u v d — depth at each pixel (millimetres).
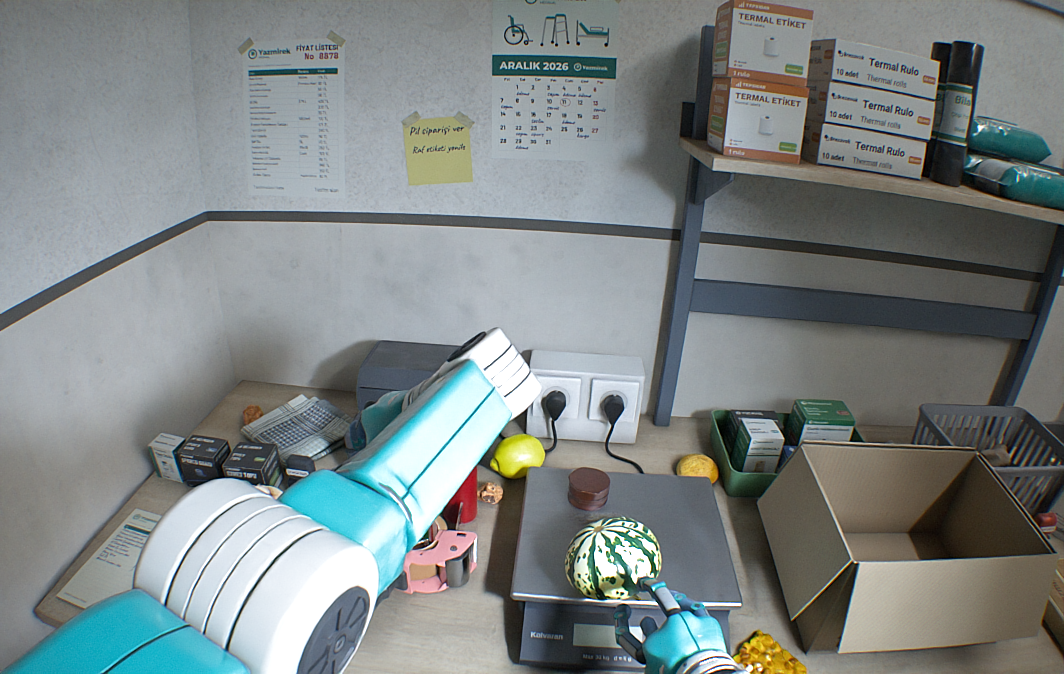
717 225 1009
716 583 696
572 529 790
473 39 911
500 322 1130
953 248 971
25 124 599
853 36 838
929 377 1093
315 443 1013
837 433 983
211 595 204
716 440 1035
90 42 687
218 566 211
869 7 812
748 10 647
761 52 668
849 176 691
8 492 609
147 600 200
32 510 652
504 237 1057
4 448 606
